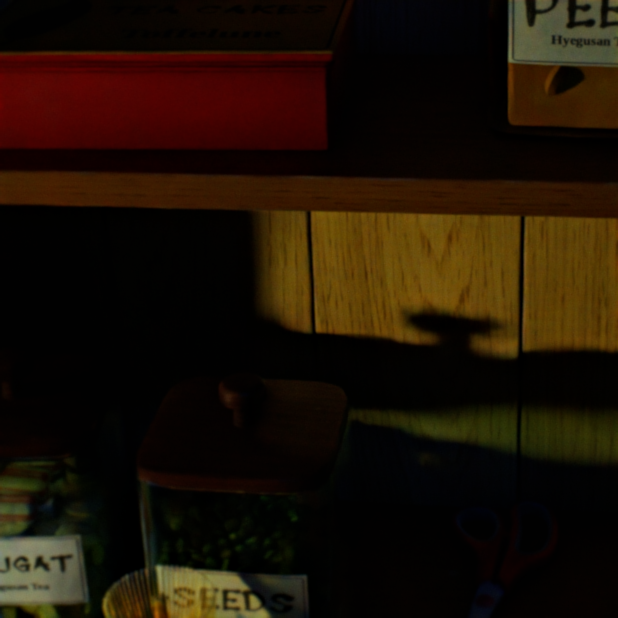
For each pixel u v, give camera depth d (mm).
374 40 947
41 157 788
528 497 1063
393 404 1046
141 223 1014
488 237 990
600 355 1014
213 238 1012
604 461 1045
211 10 842
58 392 917
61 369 945
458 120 828
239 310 1031
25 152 796
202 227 1010
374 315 1021
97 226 1019
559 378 1024
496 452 1052
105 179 767
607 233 979
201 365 1051
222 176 760
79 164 777
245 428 872
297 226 1002
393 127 819
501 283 1001
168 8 848
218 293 1028
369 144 795
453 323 1017
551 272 994
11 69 780
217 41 784
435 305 1013
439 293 1009
